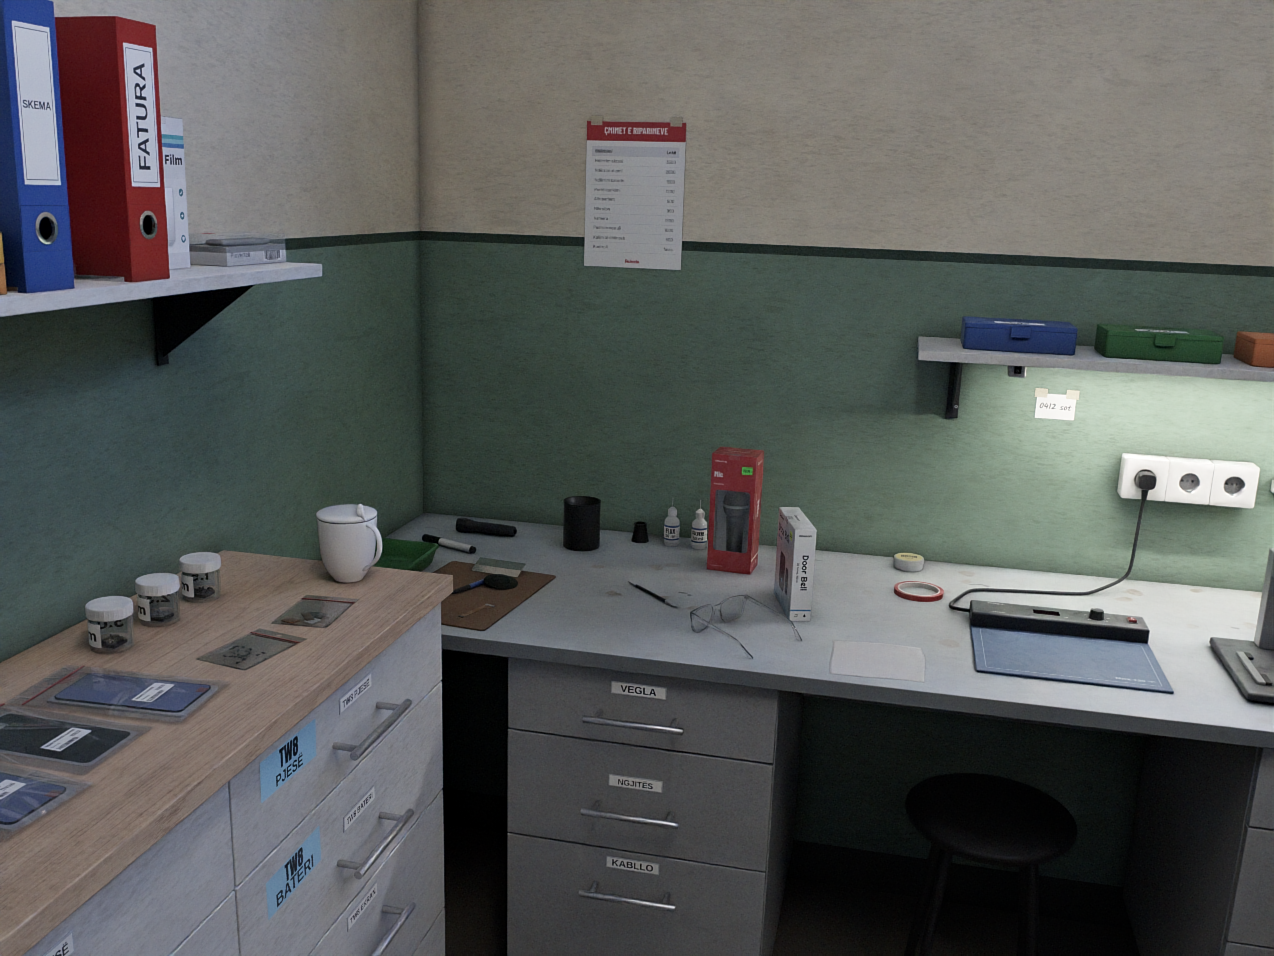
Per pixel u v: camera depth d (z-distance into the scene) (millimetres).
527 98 2426
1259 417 2238
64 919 971
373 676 1589
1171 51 2132
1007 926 2532
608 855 2008
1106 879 2519
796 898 2615
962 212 2280
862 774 2595
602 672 1931
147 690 1337
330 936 1522
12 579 1431
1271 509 2271
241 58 1820
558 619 2046
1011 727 2492
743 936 1983
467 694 2781
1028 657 1923
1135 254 2224
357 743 1556
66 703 1306
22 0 1087
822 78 2284
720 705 1896
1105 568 2371
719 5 2297
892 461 2422
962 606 2175
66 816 1079
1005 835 2029
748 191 2366
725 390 2470
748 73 2314
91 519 1567
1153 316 2242
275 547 2053
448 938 2436
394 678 1660
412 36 2422
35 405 1445
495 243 2513
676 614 2088
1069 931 2519
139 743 1226
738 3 2288
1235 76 2116
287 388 2048
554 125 2426
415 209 2513
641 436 2536
